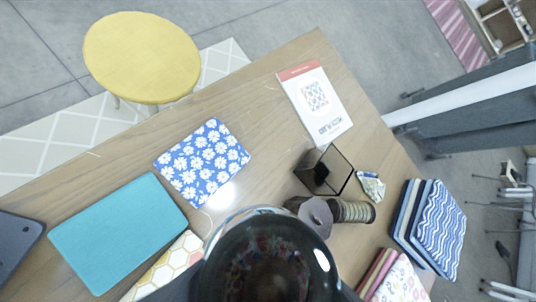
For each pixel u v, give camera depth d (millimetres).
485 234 2214
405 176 613
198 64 692
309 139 483
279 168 431
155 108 719
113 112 957
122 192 294
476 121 1422
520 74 973
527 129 1320
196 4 1285
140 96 592
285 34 1566
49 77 887
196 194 337
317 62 546
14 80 835
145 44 630
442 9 3148
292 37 1592
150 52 631
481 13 3670
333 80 567
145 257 289
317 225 366
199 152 353
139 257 286
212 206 356
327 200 452
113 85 568
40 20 917
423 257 489
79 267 259
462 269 1890
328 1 1905
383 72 2045
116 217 285
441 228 491
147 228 297
